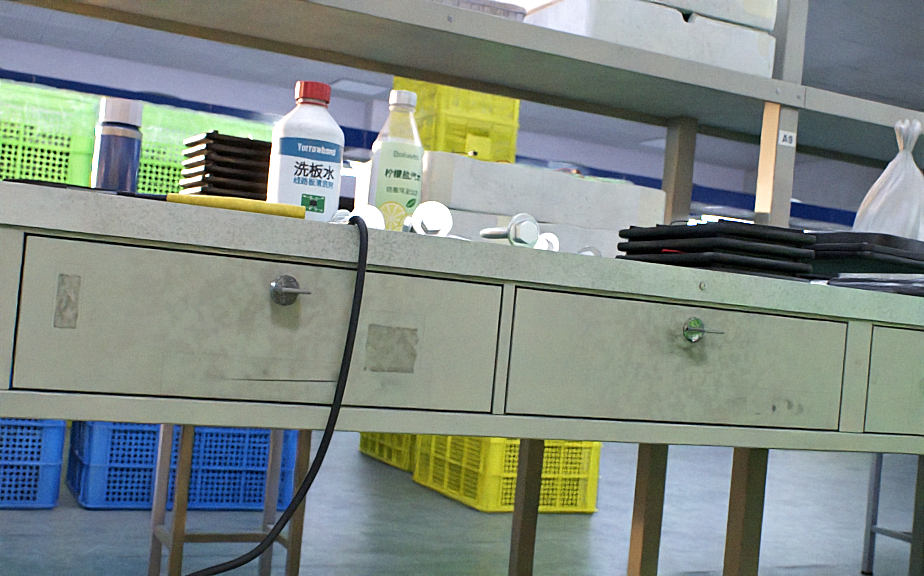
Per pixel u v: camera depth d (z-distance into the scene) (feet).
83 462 11.150
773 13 5.670
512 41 4.990
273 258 2.573
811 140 6.895
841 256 3.588
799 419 3.276
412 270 2.725
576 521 13.026
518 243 2.991
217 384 2.523
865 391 3.388
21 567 8.672
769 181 5.731
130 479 11.235
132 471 11.410
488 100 16.172
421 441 15.040
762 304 3.188
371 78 38.925
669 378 3.068
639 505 6.500
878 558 12.436
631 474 17.822
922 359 3.489
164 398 2.477
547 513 13.392
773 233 3.426
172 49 37.175
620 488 16.111
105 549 9.515
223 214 2.506
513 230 2.979
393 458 16.168
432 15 4.817
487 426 2.826
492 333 2.825
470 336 2.799
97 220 2.388
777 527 13.927
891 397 3.435
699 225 3.437
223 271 2.522
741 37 5.580
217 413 2.525
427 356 2.748
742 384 3.180
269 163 4.793
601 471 17.851
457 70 5.850
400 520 12.076
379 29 5.144
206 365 2.511
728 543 5.765
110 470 11.315
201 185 4.810
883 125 5.985
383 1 4.717
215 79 41.011
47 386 2.365
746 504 5.683
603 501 14.739
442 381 2.768
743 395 3.183
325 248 2.613
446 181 4.964
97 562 9.046
